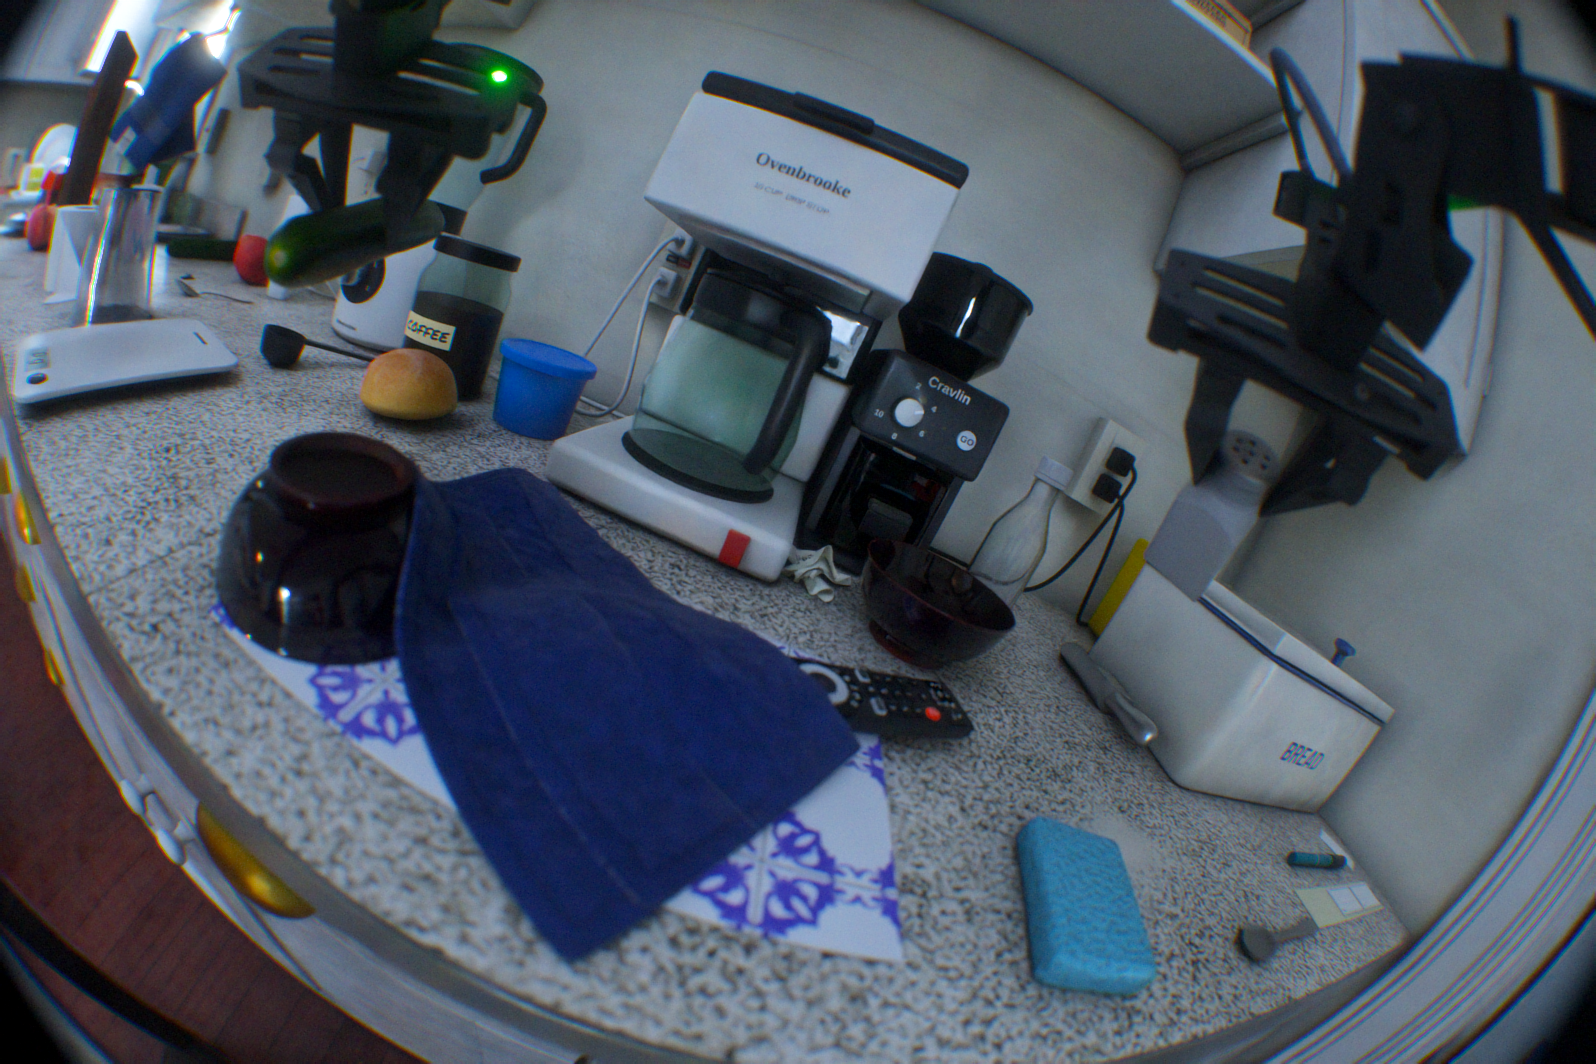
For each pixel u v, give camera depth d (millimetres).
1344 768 336
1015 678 420
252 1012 218
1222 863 248
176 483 149
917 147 290
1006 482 668
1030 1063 106
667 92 535
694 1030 99
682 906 138
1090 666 443
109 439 122
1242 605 347
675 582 338
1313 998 123
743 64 521
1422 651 317
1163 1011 129
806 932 145
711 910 141
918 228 307
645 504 370
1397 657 352
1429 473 112
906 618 340
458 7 415
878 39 503
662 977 113
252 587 124
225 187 529
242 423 225
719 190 306
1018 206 563
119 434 131
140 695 72
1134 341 603
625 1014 97
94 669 127
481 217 585
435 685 157
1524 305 182
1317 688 302
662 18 497
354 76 113
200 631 111
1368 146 62
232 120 476
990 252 584
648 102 539
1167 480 654
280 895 113
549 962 102
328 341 418
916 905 173
